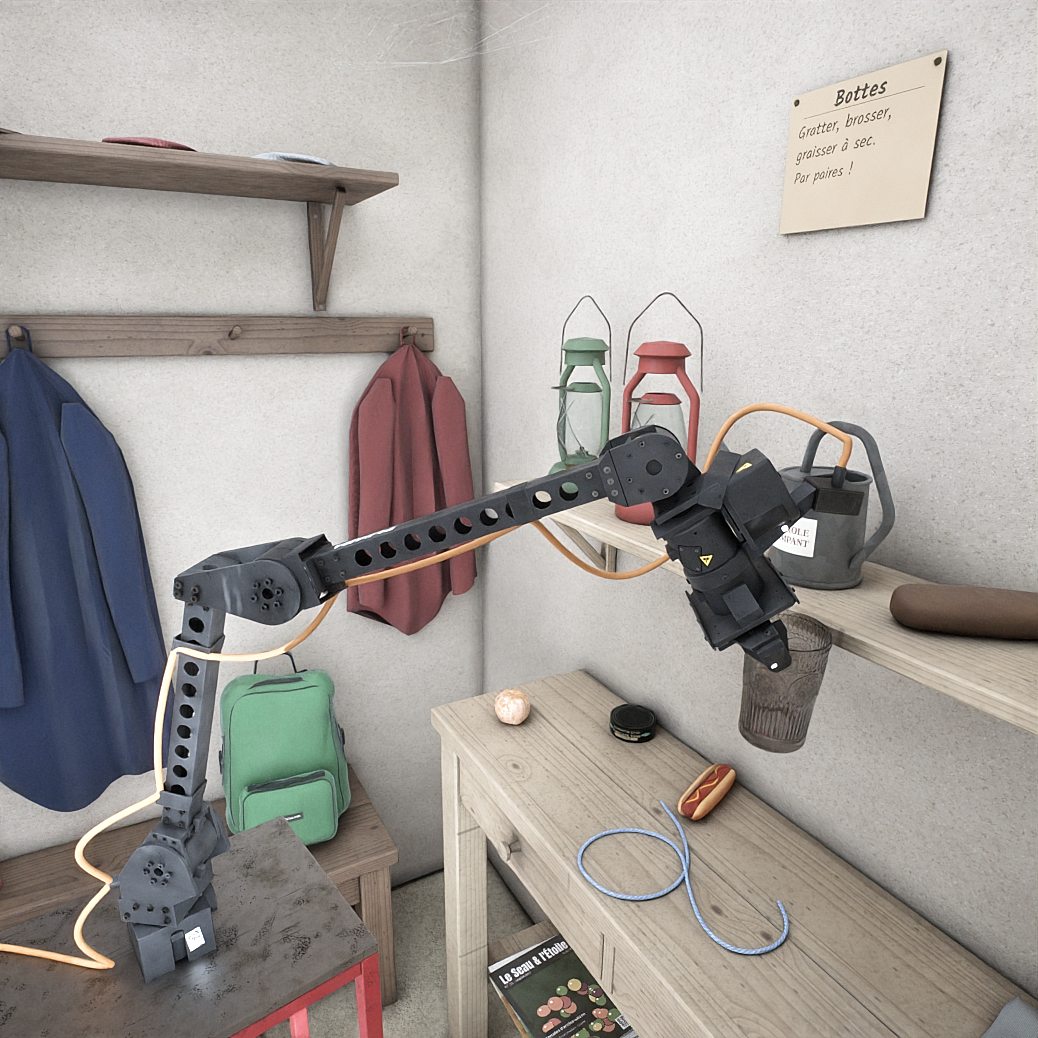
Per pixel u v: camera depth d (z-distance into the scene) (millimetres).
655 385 1270
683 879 992
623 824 1100
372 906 1641
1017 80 725
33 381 1331
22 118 1289
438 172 1680
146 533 1562
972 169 774
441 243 1725
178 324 1473
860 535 833
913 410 866
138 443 1512
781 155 983
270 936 931
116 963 887
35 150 1078
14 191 1309
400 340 1676
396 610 1830
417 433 1735
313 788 1553
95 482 1393
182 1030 804
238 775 1554
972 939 883
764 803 1151
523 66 1507
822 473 868
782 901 955
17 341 1348
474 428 1889
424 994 1772
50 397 1354
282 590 711
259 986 860
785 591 662
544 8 1415
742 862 1024
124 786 1669
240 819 1525
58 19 1279
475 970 1543
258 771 1559
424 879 2142
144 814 1708
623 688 1478
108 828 1674
